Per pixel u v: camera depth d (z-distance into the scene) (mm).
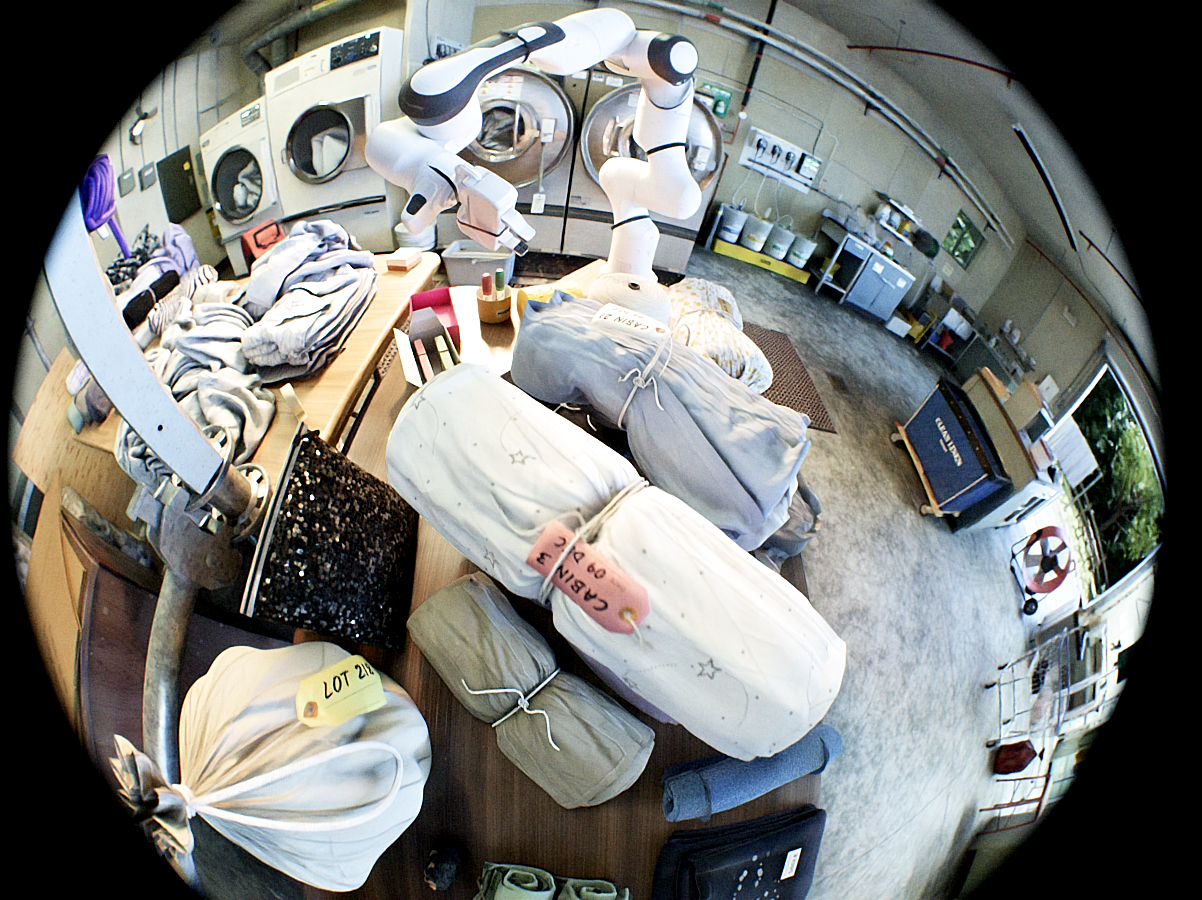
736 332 572
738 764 286
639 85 1098
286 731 126
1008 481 1017
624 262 752
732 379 334
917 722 856
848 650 1092
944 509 1382
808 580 1263
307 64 570
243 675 133
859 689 988
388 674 327
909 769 708
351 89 903
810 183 2504
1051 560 973
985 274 2406
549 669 311
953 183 1608
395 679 325
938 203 1982
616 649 191
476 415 241
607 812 271
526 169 1588
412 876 168
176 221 1091
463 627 310
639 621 177
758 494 282
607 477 228
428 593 393
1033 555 1250
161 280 479
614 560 190
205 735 73
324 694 171
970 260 2455
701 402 304
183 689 278
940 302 2917
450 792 259
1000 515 1308
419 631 311
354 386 525
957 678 965
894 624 1166
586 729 272
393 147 291
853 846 518
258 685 134
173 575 174
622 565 188
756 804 275
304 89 740
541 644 332
